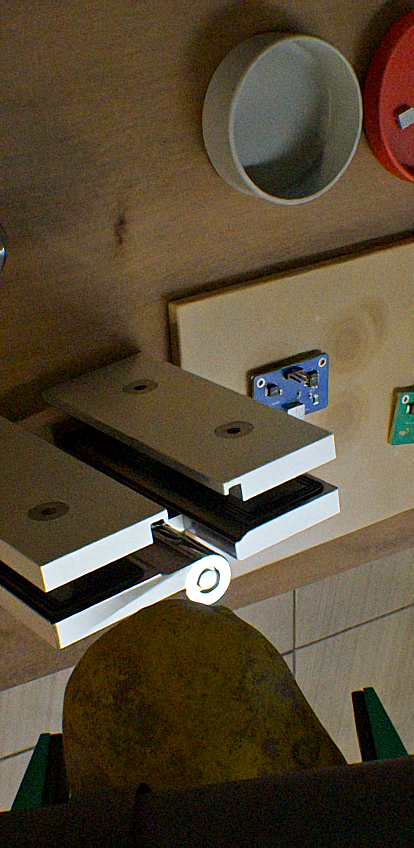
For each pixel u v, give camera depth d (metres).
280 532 0.426
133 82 0.472
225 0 0.483
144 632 0.224
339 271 0.538
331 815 0.148
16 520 0.404
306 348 0.539
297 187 0.514
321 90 0.515
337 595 1.687
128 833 0.149
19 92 0.449
